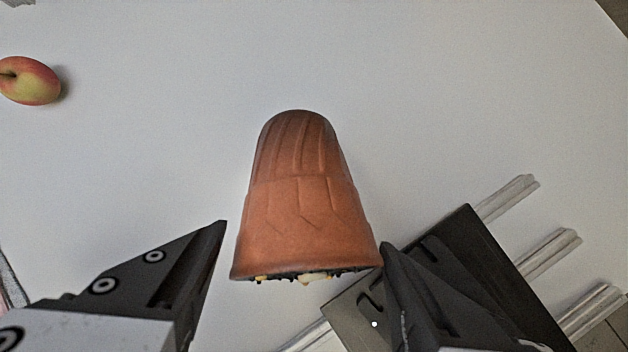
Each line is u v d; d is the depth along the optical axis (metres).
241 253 0.117
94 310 0.075
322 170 0.129
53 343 0.065
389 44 0.373
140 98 0.364
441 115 0.363
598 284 0.341
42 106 0.363
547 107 0.364
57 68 0.368
